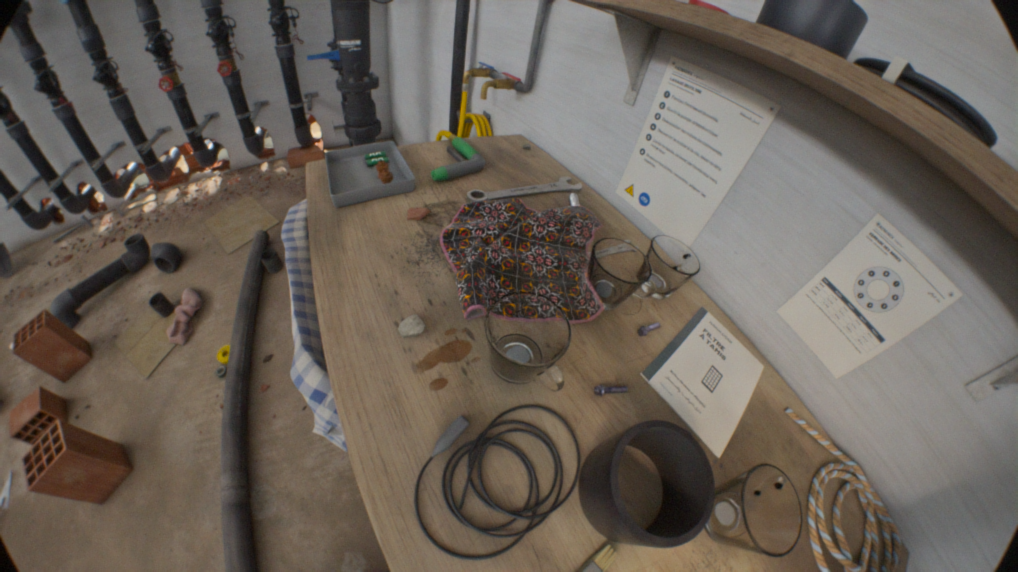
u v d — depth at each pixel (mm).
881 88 123
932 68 125
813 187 292
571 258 459
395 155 616
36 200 911
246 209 1607
